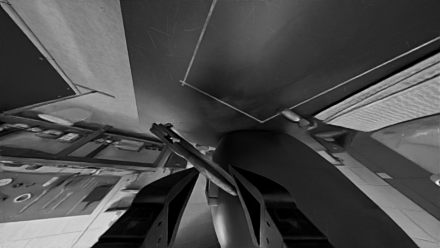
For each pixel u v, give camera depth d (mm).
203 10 75
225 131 261
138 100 165
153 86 139
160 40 92
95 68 765
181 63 110
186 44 94
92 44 624
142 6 74
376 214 104
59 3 478
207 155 3022
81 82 885
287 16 76
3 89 511
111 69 768
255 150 165
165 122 229
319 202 106
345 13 74
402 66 105
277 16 76
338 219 96
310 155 170
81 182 1385
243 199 71
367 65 105
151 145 2033
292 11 74
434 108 131
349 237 87
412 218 663
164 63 110
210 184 140
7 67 487
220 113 190
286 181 121
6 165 1105
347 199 113
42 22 540
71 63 736
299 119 173
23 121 1256
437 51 92
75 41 613
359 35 84
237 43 92
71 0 469
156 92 148
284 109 156
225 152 178
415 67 100
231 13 75
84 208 1254
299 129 238
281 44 91
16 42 472
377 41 87
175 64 111
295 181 123
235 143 189
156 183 56
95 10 495
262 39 89
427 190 524
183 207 67
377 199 790
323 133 243
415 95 113
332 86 129
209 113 192
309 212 97
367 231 91
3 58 466
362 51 94
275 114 188
